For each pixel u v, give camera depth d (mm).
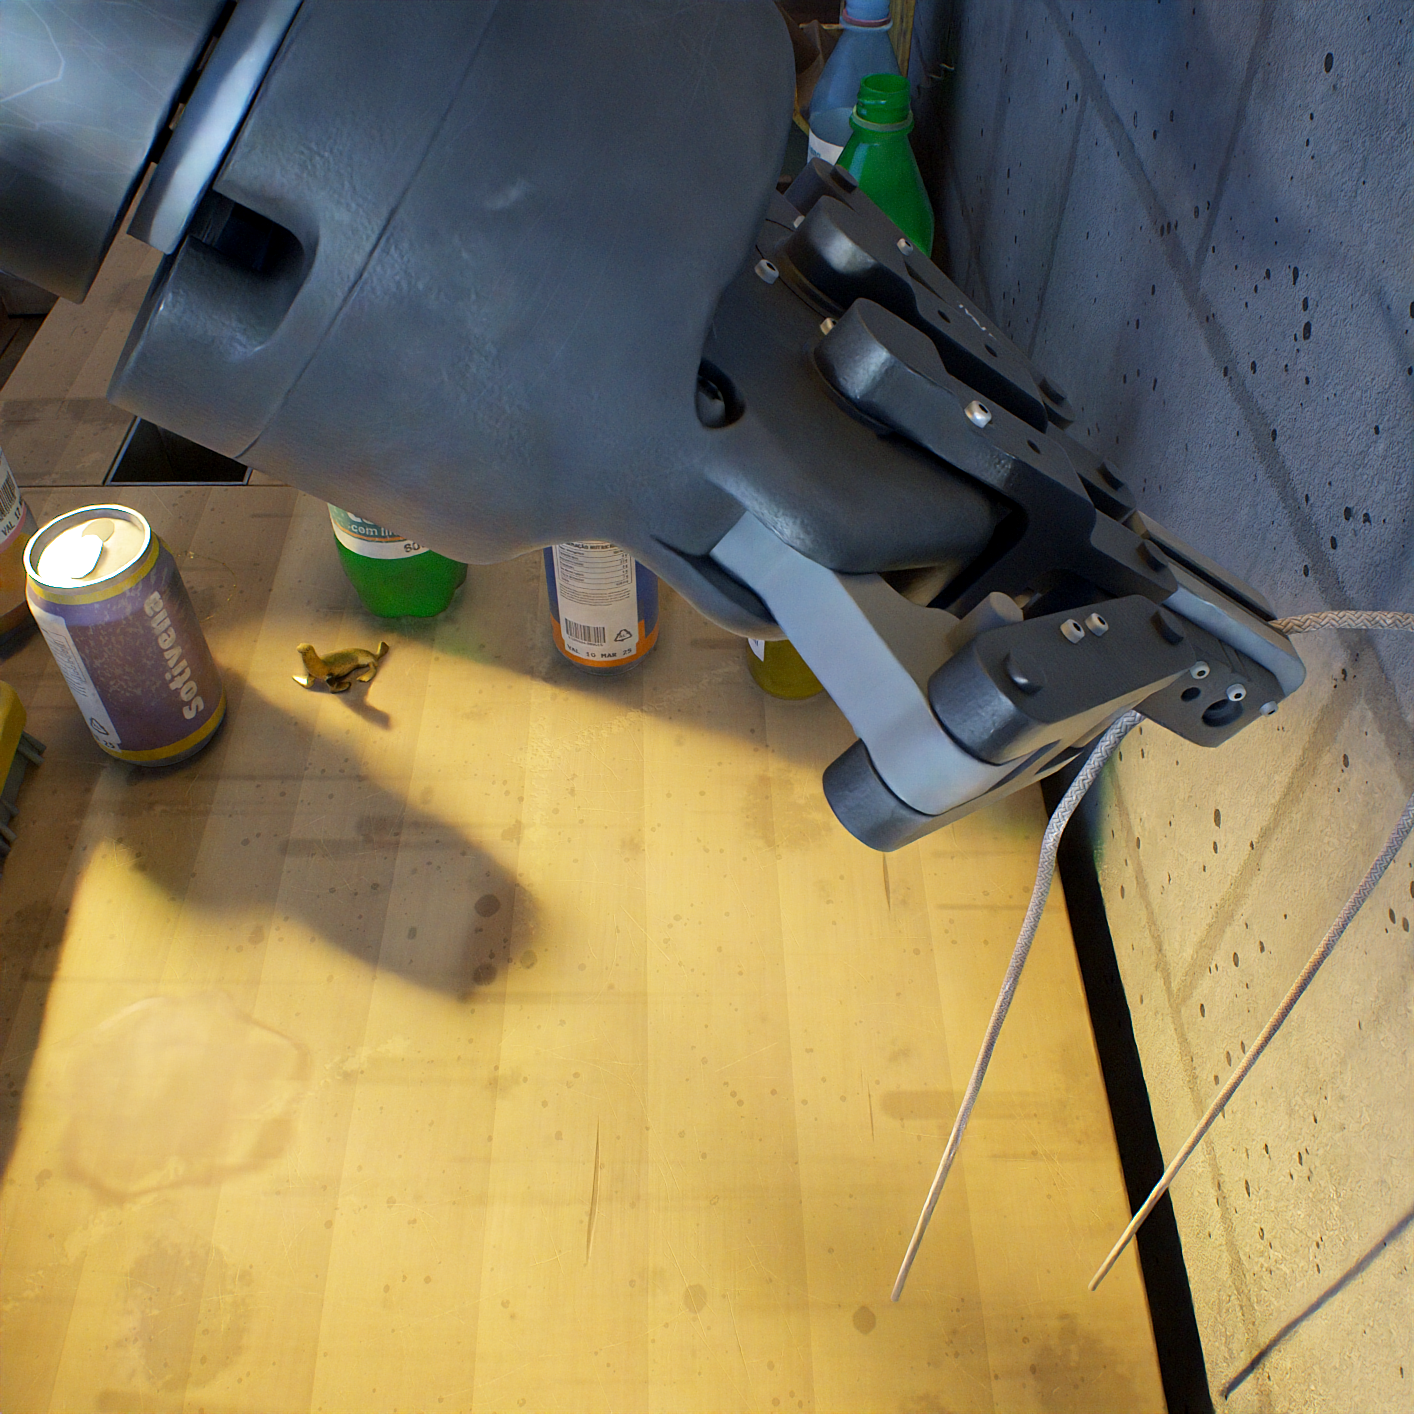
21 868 609
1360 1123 371
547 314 122
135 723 617
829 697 687
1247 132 450
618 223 121
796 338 158
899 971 579
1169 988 530
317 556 755
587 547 621
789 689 691
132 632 581
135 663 592
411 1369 468
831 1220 507
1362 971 373
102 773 648
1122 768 590
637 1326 480
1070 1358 473
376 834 625
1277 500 432
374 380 124
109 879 606
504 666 699
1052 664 142
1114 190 603
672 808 637
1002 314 832
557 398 127
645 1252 498
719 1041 556
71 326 915
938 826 151
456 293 119
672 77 122
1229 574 214
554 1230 503
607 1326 480
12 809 625
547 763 655
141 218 130
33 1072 541
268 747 660
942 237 1042
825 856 620
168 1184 511
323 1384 464
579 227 120
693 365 129
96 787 642
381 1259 494
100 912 594
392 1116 532
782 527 136
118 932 587
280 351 121
